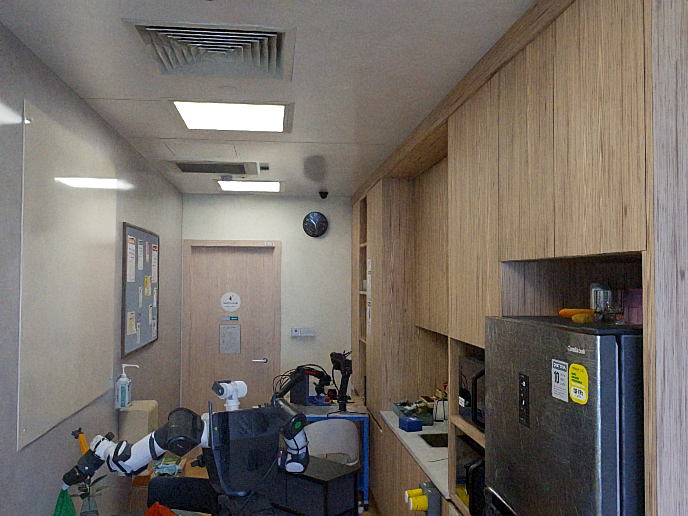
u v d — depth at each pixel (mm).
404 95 2967
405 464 3855
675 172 1364
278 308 6492
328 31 2204
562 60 1793
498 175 2299
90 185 3165
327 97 3005
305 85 2820
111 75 2692
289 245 6539
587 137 1646
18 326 2301
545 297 2285
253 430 2285
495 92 2335
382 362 4705
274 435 2325
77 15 2079
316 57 2463
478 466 2473
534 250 1975
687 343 1354
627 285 2324
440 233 4032
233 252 6543
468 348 2923
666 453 1341
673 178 1363
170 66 2600
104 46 2356
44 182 2531
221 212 6467
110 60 2507
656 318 1348
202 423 2350
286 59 2470
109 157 3553
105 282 3463
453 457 2898
